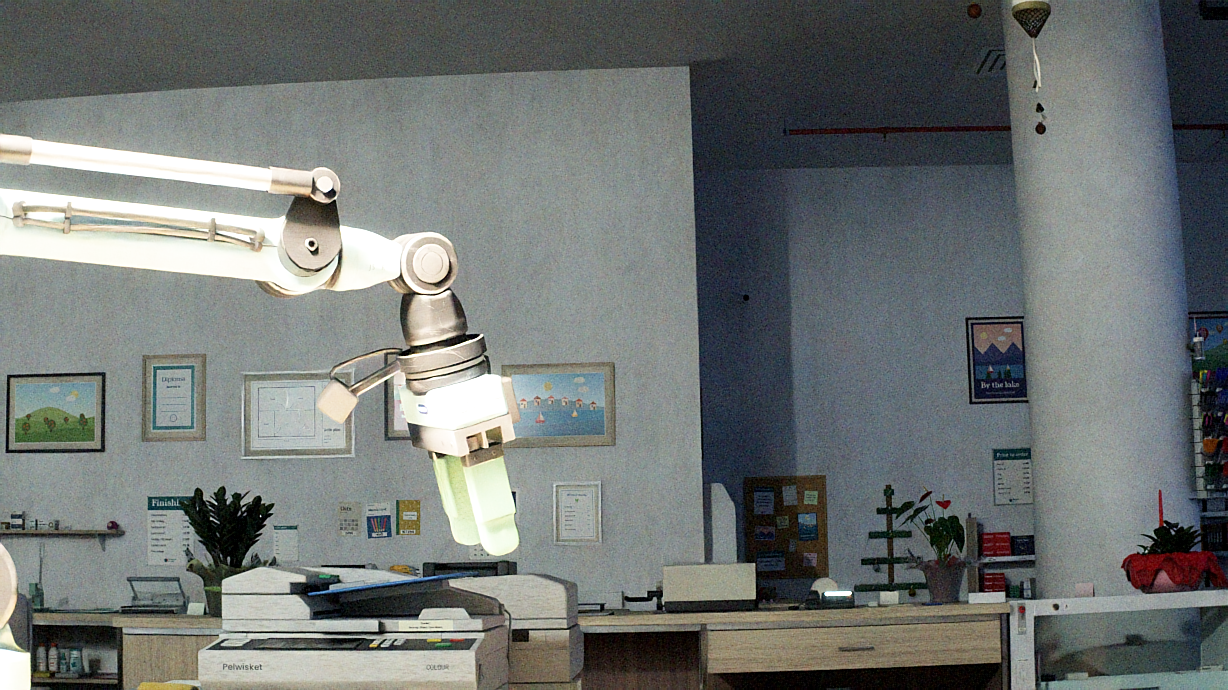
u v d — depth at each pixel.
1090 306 8.031
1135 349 7.945
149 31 8.960
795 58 9.788
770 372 12.348
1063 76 8.222
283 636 3.498
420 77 10.015
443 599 3.832
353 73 9.907
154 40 9.120
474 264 9.835
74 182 10.063
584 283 9.779
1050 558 8.104
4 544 9.774
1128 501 7.848
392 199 9.920
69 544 9.750
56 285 9.978
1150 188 8.088
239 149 10.023
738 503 12.229
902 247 12.417
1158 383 7.937
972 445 12.182
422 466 9.688
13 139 1.032
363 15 8.859
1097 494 7.910
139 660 6.460
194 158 10.034
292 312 9.862
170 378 9.842
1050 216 8.224
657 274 9.761
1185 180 12.356
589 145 9.893
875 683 6.886
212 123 10.058
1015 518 12.043
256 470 9.743
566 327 9.750
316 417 9.756
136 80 9.858
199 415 9.801
